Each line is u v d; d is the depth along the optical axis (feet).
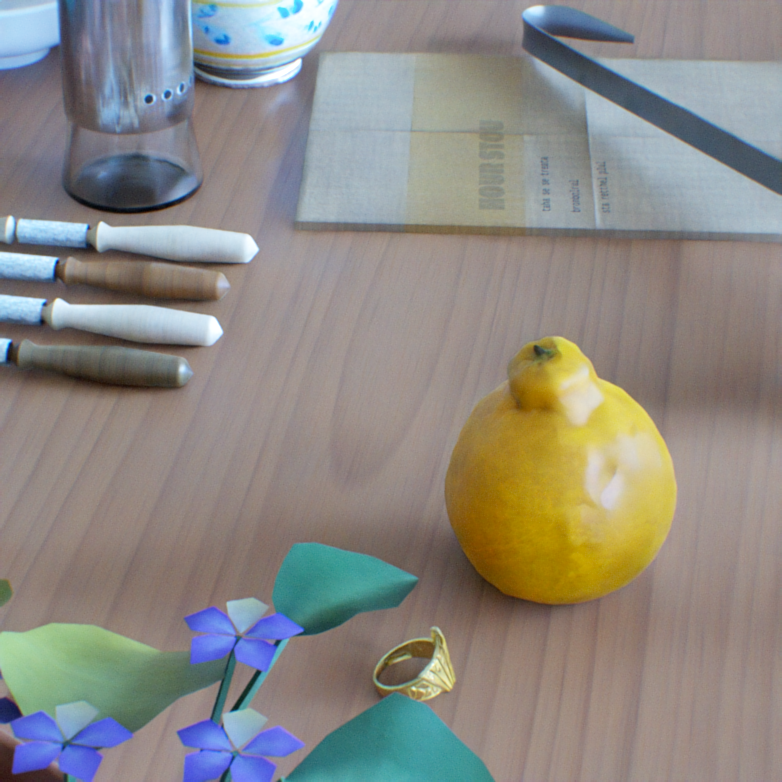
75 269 2.851
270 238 2.993
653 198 3.070
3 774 2.061
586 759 2.134
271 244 2.980
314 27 3.333
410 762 1.509
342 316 2.824
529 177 3.120
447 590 2.353
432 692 2.191
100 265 2.849
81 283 2.859
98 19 2.905
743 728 2.174
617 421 2.241
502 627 2.302
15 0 3.561
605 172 3.135
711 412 2.646
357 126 3.250
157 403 2.651
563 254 2.964
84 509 2.469
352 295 2.868
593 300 2.863
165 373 2.652
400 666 2.248
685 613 2.324
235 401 2.656
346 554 1.684
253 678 1.615
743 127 3.259
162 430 2.602
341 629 2.296
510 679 2.232
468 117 3.279
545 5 3.667
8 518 2.453
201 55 3.331
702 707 2.200
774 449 2.581
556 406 2.222
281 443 2.582
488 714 2.188
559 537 2.216
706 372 2.720
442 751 1.518
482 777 1.514
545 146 3.201
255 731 1.487
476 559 2.281
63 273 2.849
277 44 3.308
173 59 2.964
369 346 2.764
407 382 2.695
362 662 2.252
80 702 1.556
